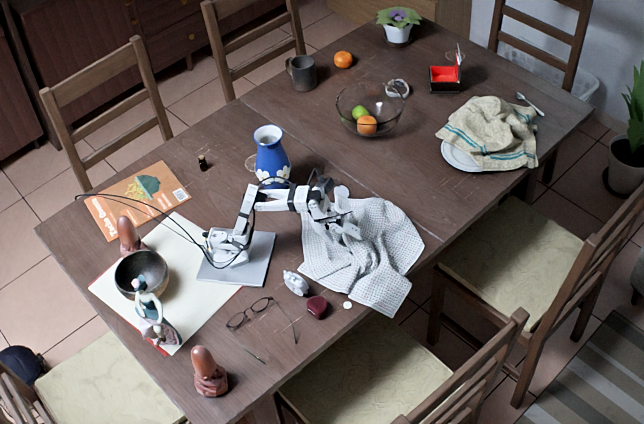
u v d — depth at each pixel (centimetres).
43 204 314.9
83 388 195.8
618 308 256.2
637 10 275.4
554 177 304.9
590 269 194.3
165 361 167.4
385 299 177.2
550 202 295.1
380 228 190.8
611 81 308.9
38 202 316.0
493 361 164.0
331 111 225.7
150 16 330.6
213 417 156.6
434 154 209.4
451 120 214.1
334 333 170.1
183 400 159.9
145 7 325.5
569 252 217.7
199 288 181.6
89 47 315.1
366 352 199.0
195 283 182.8
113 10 313.4
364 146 213.6
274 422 192.9
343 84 234.8
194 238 193.1
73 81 222.9
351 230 170.5
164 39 344.6
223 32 369.9
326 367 196.8
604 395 231.6
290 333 170.9
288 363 165.2
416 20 240.5
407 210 195.2
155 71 351.7
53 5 288.9
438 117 220.6
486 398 236.6
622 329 249.0
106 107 360.1
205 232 183.4
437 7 331.0
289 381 195.0
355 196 200.0
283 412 198.1
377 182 203.1
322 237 189.7
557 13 311.5
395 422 134.4
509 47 338.1
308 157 212.0
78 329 266.7
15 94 309.7
